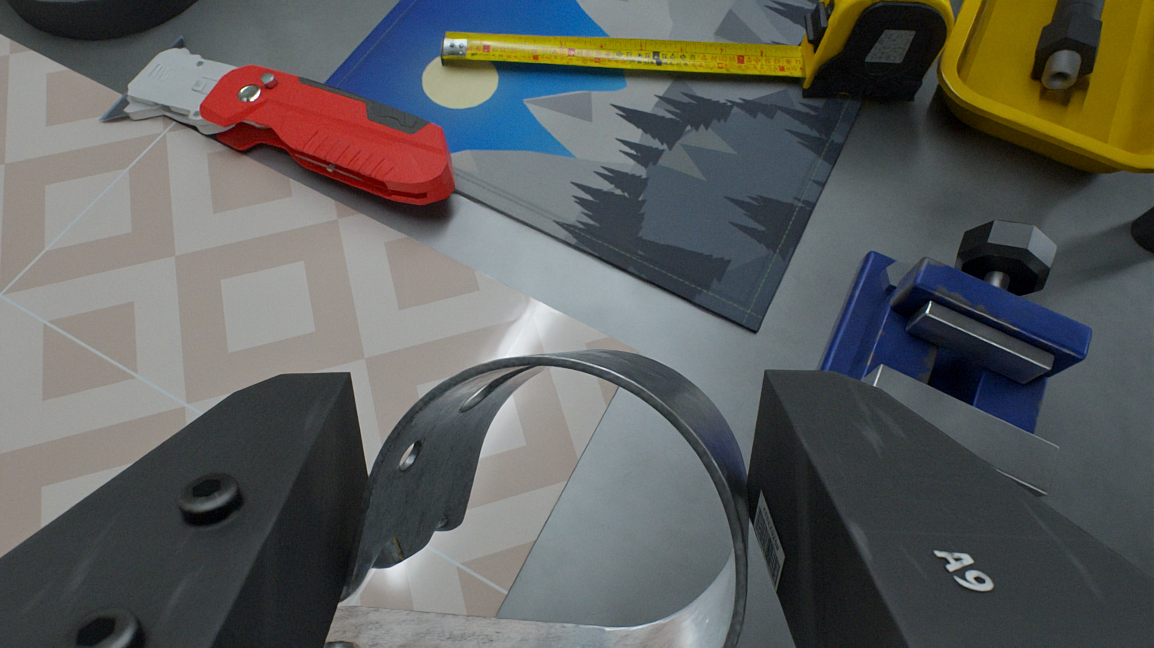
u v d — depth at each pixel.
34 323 0.279
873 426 0.088
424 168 0.284
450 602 0.239
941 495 0.077
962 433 0.220
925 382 0.245
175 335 0.278
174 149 0.317
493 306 0.287
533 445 0.263
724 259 0.298
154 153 0.316
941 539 0.071
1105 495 0.262
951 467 0.081
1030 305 0.236
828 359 0.270
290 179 0.312
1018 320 0.233
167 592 0.065
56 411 0.264
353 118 0.295
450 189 0.295
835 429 0.087
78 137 0.318
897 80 0.326
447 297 0.289
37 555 0.069
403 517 0.107
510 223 0.306
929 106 0.341
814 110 0.335
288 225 0.301
